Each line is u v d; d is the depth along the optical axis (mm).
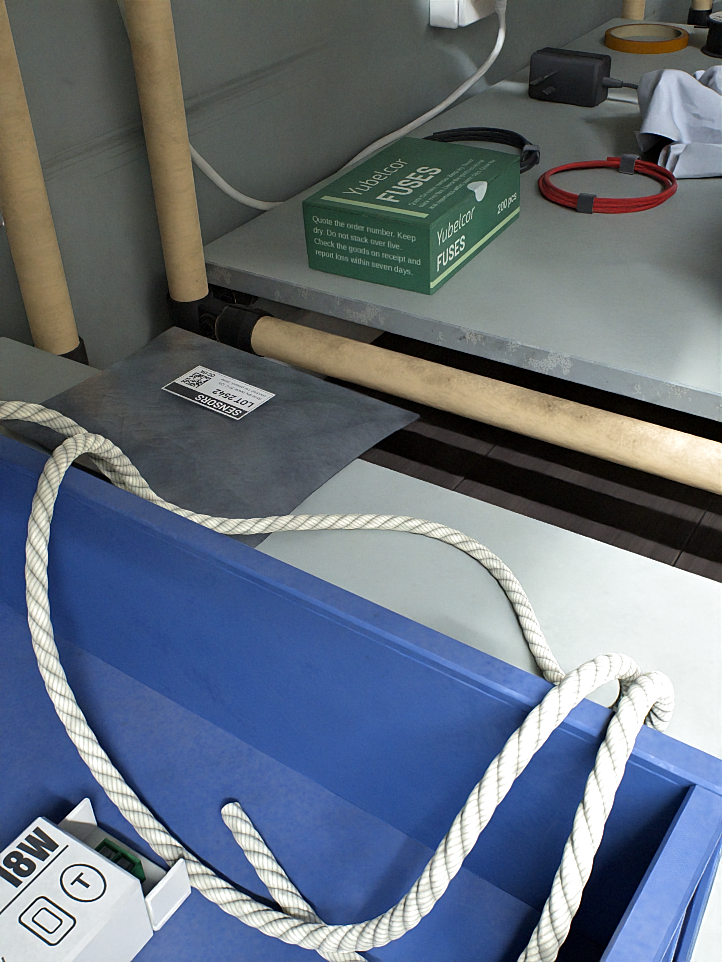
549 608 421
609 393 950
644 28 1215
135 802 326
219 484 478
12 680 388
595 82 981
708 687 384
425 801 310
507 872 304
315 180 897
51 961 268
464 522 469
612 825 264
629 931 208
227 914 307
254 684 335
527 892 303
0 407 376
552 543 455
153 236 747
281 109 827
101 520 339
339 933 277
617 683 387
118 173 699
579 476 847
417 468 865
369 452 887
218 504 471
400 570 444
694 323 636
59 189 660
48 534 330
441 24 969
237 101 780
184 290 721
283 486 475
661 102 821
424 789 307
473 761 285
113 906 280
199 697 362
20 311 663
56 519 357
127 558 342
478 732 277
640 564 441
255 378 552
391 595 431
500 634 410
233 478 480
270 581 300
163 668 367
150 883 313
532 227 767
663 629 409
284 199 867
